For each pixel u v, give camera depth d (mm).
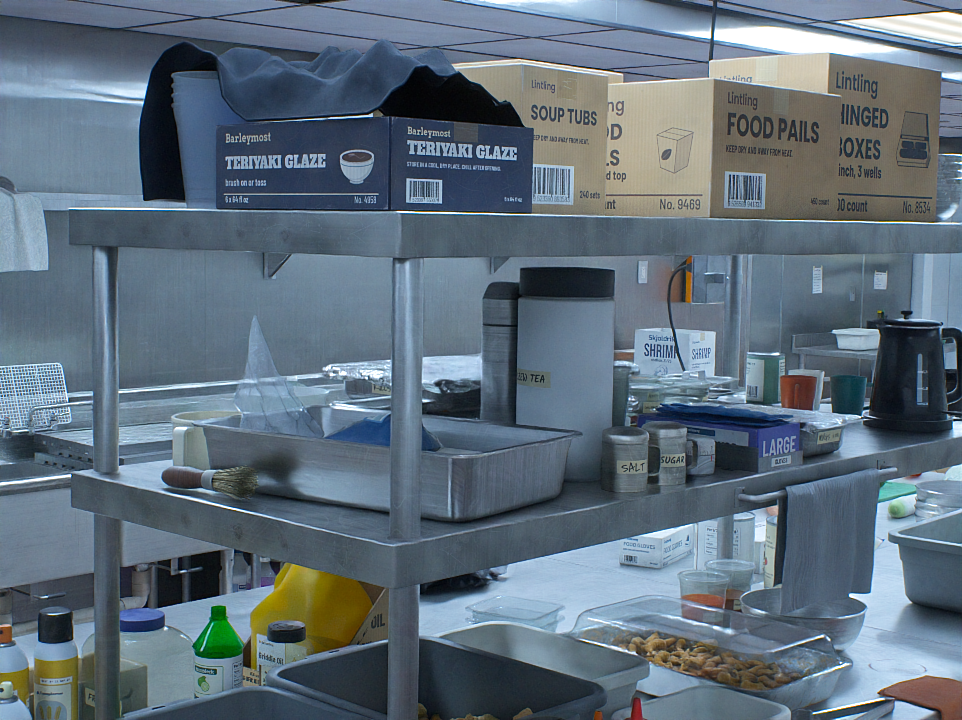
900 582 4072
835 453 2803
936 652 3405
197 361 6822
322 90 2098
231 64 2257
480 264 8091
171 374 6726
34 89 6148
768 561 3954
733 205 2483
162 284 6657
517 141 2154
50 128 6212
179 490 2316
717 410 2711
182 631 3476
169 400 6672
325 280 7325
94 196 6375
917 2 6218
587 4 5883
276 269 7051
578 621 3618
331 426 2560
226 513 2188
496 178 2129
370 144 2005
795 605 2579
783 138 2578
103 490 2404
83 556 5626
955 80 8066
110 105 6405
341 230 1986
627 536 2299
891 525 4850
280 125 2128
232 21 6059
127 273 6525
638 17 6114
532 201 2276
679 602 3816
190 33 6502
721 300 3761
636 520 2312
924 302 13302
